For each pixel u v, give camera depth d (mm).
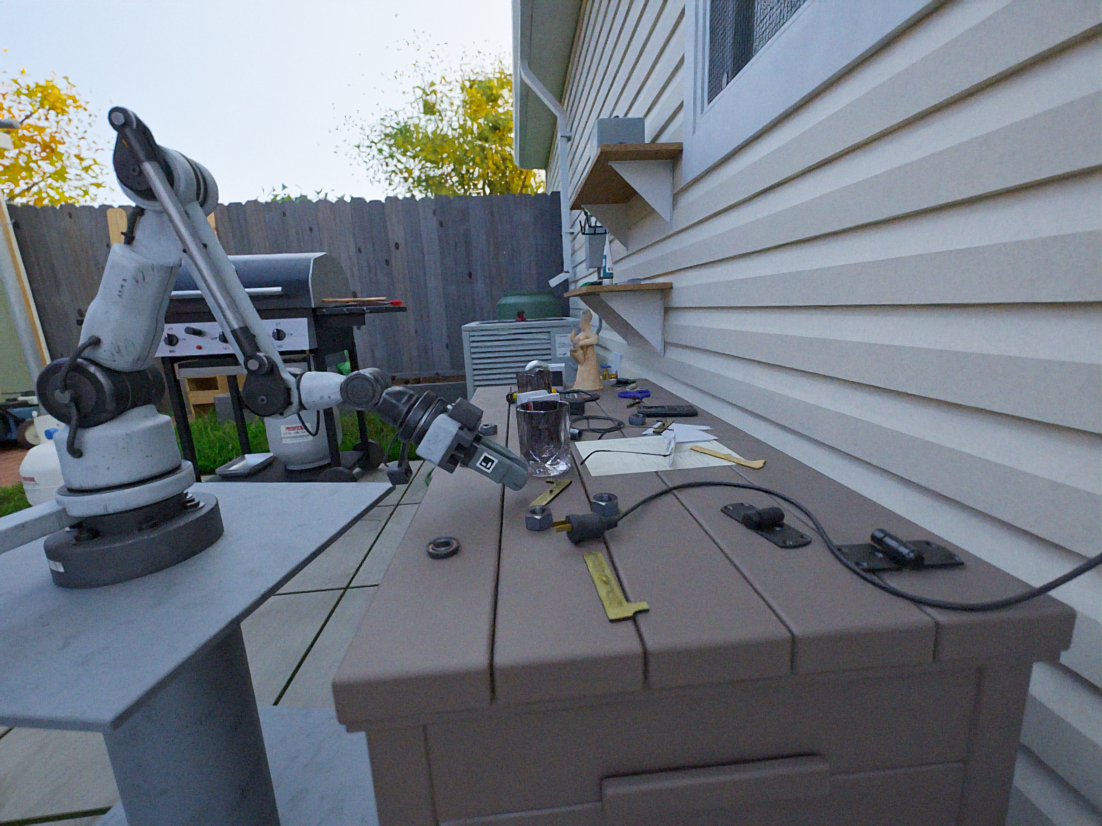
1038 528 453
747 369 1016
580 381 1292
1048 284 432
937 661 343
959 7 510
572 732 347
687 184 1282
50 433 1927
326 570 1497
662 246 1543
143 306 503
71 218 3822
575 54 3118
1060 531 435
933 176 539
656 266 1594
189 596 474
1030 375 451
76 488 506
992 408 488
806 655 331
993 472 491
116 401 505
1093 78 396
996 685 365
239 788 622
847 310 705
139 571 514
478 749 343
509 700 319
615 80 2062
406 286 4131
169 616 444
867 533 459
